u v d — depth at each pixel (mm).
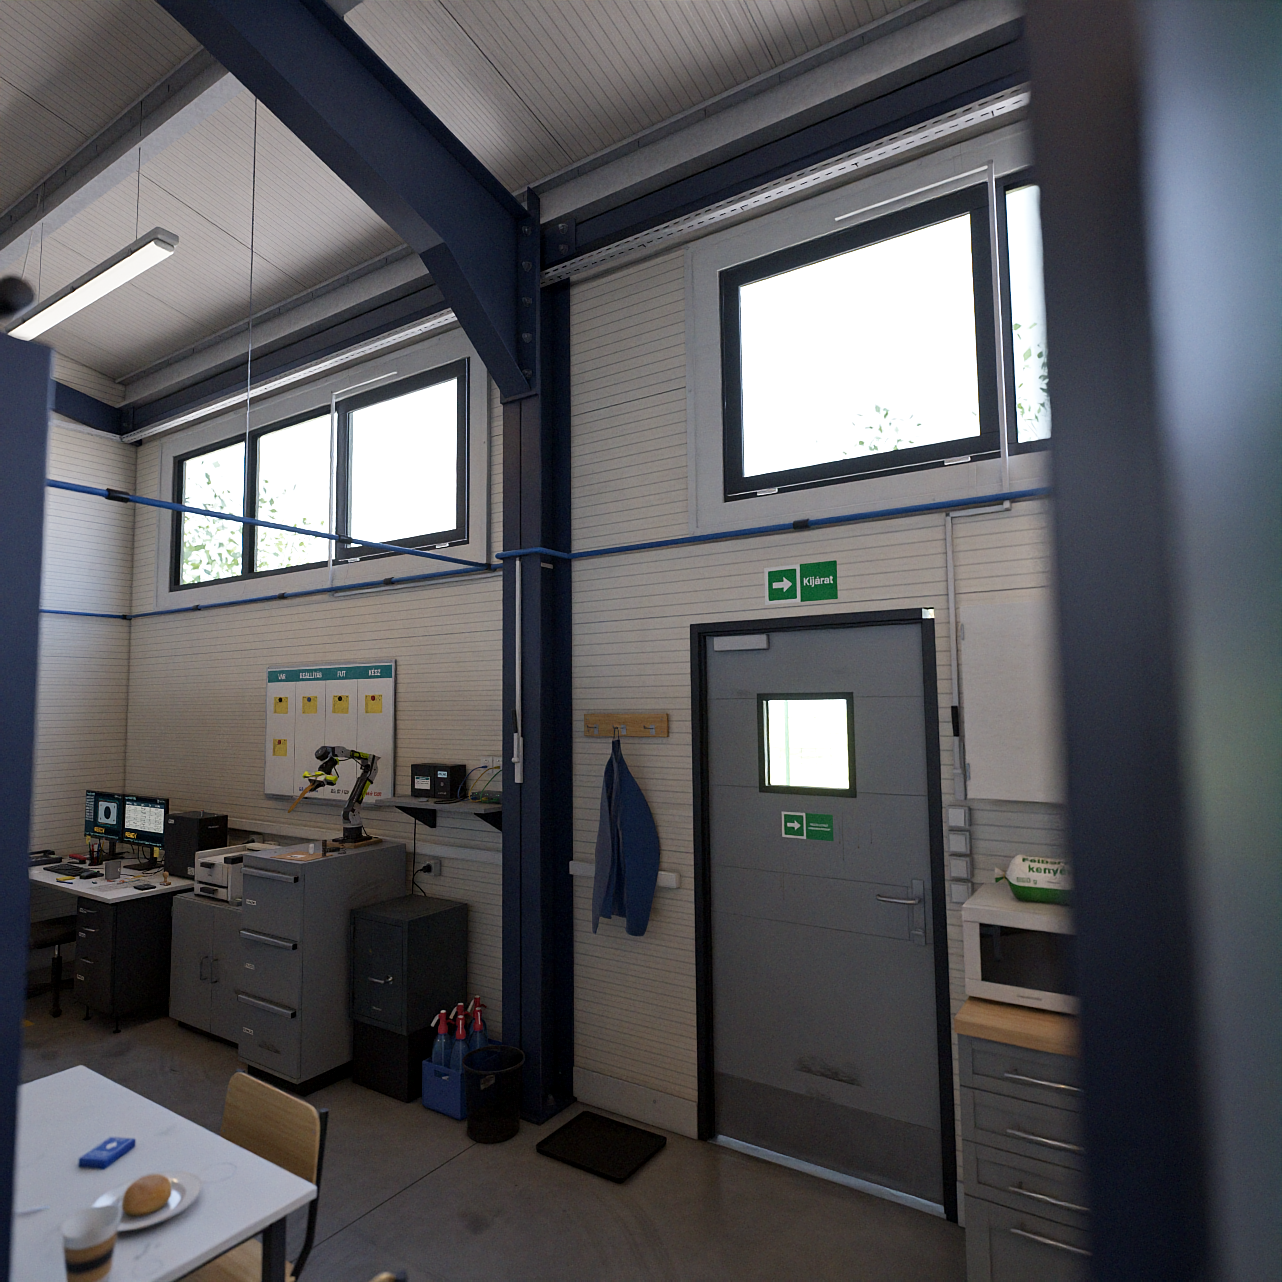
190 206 4264
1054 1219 2075
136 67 3473
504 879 3636
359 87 3061
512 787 3641
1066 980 283
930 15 2936
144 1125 2003
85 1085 2219
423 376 4482
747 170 3263
